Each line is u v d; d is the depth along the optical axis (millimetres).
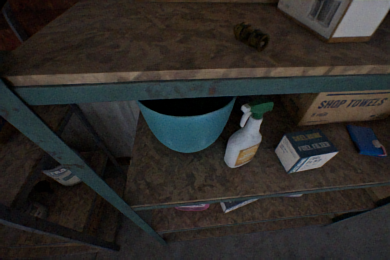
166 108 670
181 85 187
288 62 195
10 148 600
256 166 581
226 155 552
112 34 234
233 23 275
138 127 680
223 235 1121
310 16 254
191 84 188
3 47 590
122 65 181
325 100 604
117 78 177
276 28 266
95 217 1096
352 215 1048
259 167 579
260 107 399
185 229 815
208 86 192
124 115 1181
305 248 1187
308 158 500
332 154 515
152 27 254
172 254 1145
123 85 180
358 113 685
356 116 701
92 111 1111
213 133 487
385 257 1158
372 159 612
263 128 694
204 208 831
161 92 192
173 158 592
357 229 1273
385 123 734
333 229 1269
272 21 287
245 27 208
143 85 182
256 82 194
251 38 203
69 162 272
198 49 210
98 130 1254
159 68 178
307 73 196
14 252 1025
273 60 197
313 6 246
